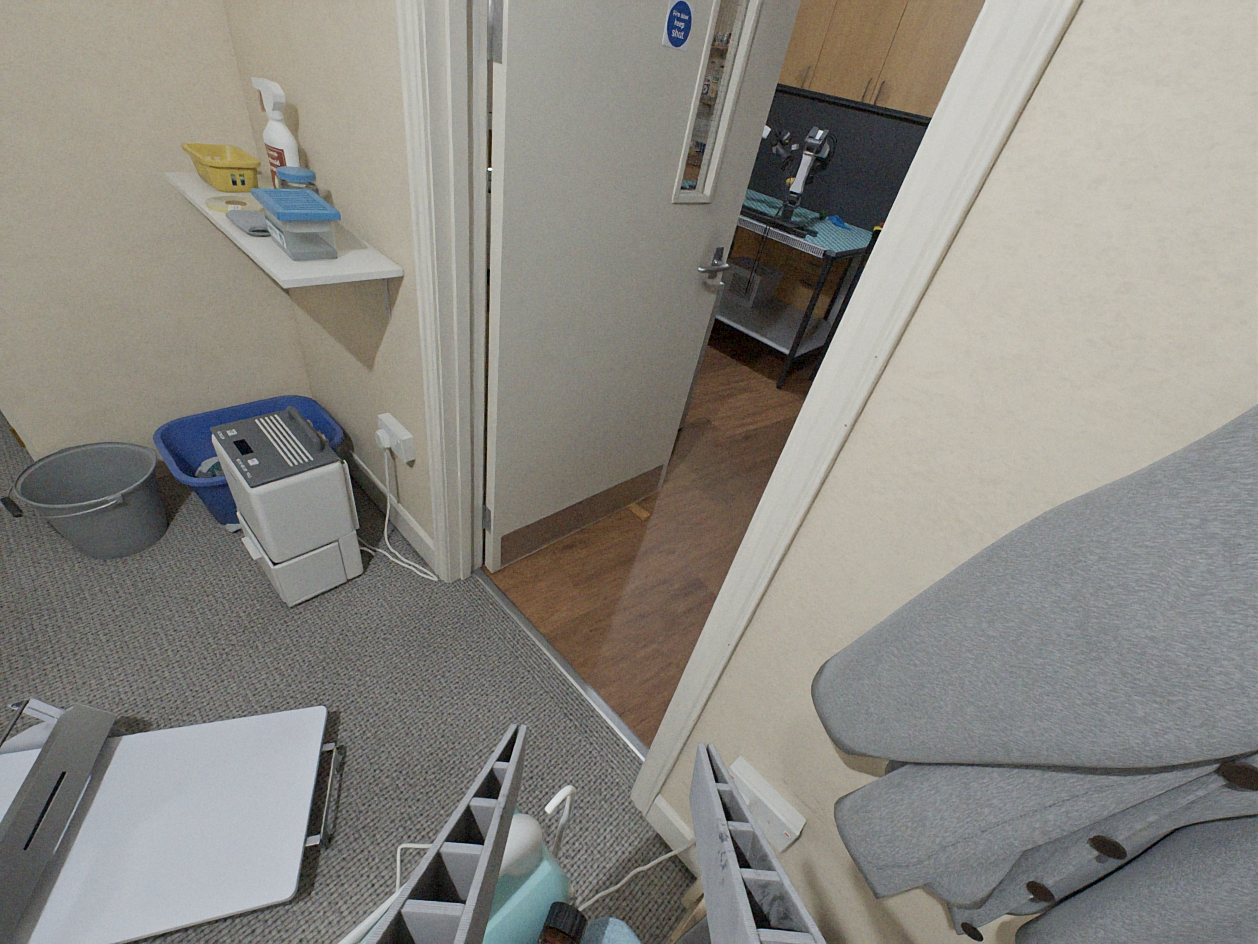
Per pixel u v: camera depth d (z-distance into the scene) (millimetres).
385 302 1322
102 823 1036
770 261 4191
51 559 1545
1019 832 444
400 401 1490
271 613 1538
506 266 1167
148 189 1452
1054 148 415
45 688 1285
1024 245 447
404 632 1568
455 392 1322
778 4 1279
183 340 1690
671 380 1878
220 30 1390
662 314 1635
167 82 1373
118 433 1701
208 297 1676
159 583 1547
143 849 1017
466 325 1223
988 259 467
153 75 1350
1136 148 387
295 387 2019
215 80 1432
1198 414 412
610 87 1101
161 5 1300
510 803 113
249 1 1266
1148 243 399
